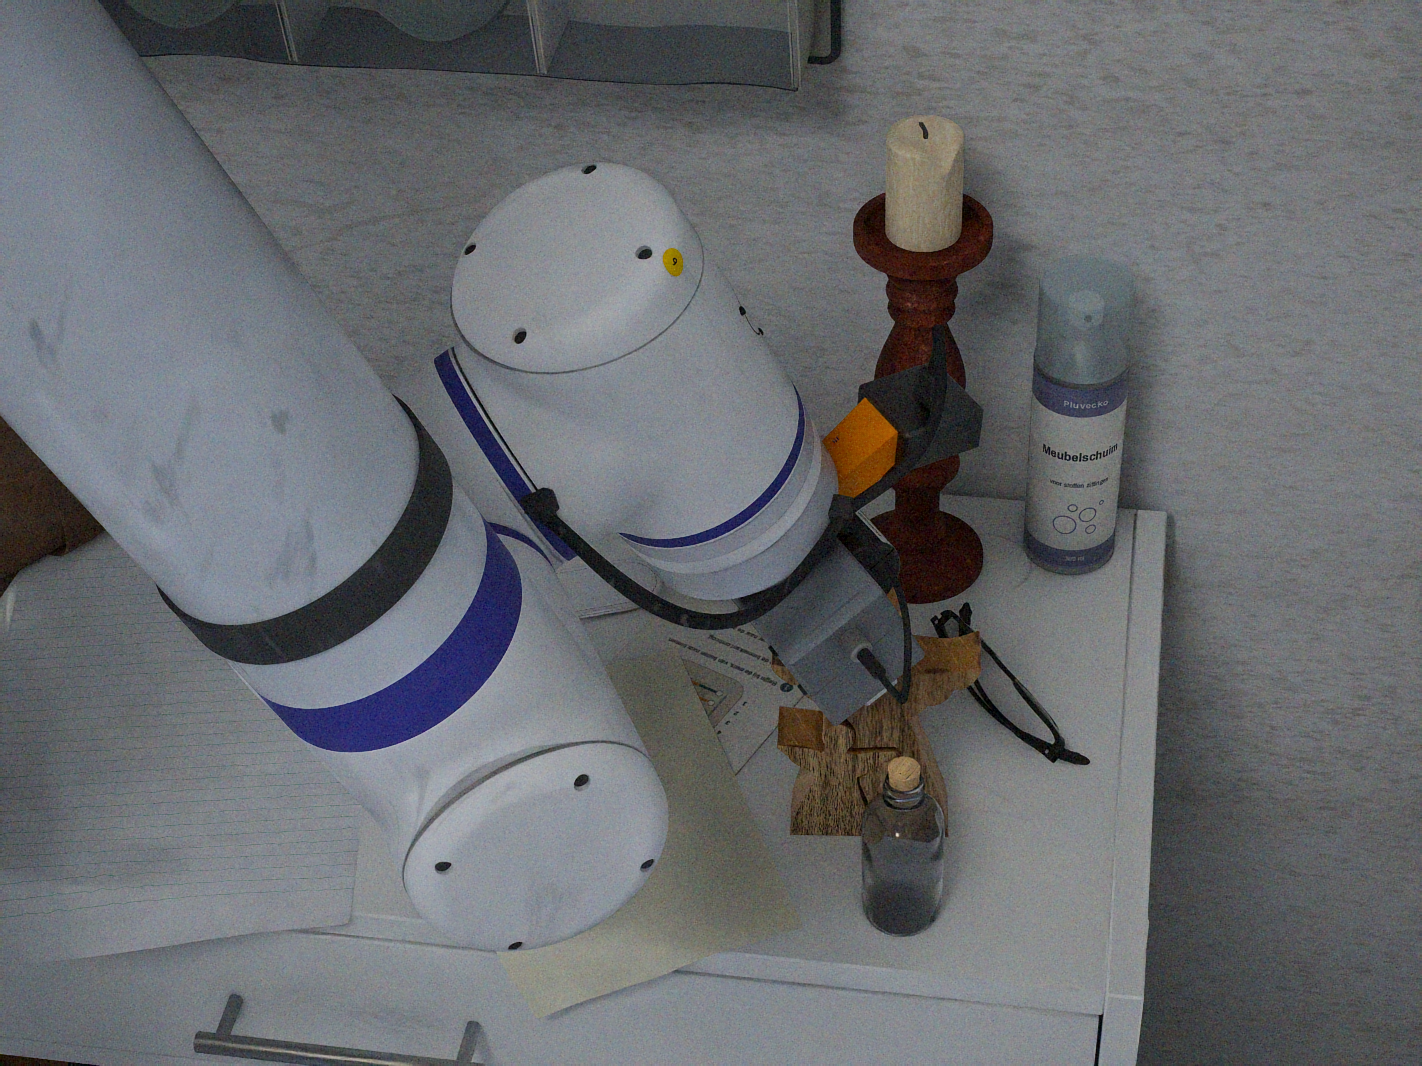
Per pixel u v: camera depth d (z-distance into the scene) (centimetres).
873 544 108.7
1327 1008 175.0
